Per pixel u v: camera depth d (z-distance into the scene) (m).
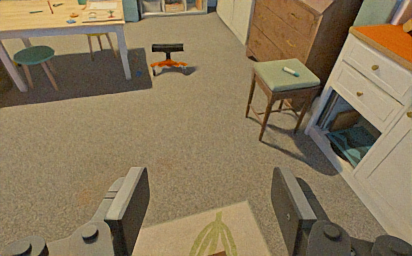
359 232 1.304
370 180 1.332
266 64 1.584
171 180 1.473
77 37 2.732
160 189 1.425
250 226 1.292
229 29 3.110
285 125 1.876
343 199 1.442
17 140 1.630
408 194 1.141
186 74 2.312
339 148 1.581
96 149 1.612
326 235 0.079
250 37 2.473
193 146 1.675
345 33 1.651
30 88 2.035
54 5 1.956
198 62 2.482
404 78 1.071
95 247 0.076
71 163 1.522
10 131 1.684
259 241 1.239
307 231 0.088
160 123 1.819
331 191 1.477
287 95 1.498
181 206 1.356
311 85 1.483
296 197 0.098
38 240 0.078
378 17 1.353
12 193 1.358
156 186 1.438
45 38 2.676
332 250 0.075
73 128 1.736
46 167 1.491
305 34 1.678
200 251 1.190
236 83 2.249
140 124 1.800
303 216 0.089
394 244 0.075
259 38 2.299
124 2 2.908
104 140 1.671
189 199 1.389
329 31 1.599
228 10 2.932
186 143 1.691
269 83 1.448
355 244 0.082
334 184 1.514
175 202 1.372
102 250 0.075
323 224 0.084
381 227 1.331
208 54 2.613
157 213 1.320
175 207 1.350
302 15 1.674
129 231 0.096
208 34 2.970
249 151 1.670
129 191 0.102
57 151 1.583
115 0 2.156
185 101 2.021
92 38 2.734
